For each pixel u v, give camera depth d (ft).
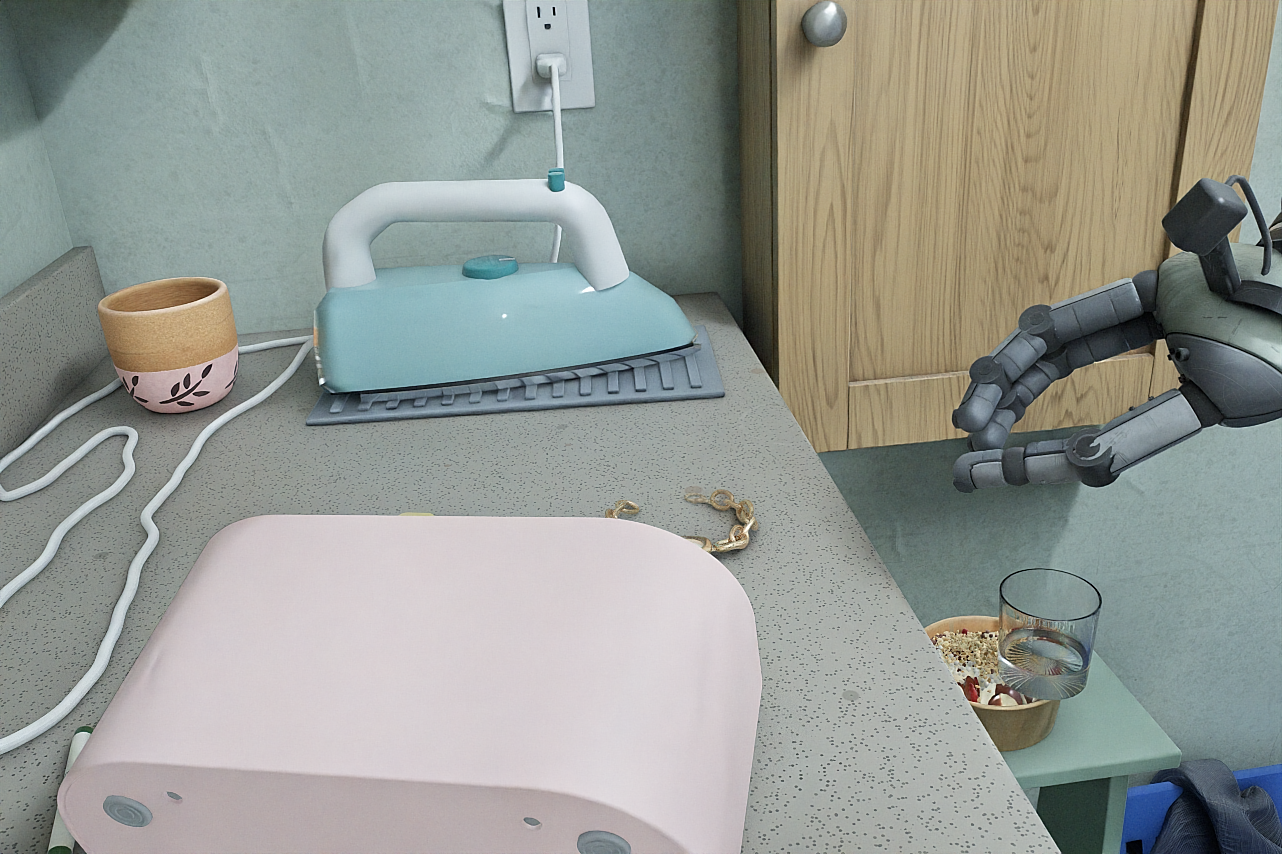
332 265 2.604
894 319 2.977
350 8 2.931
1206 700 4.256
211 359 2.621
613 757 0.912
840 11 2.523
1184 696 4.235
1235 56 2.764
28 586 1.966
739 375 2.698
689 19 3.038
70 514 2.218
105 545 2.089
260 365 2.967
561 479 2.233
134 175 3.039
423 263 3.228
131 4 2.868
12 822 1.420
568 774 0.893
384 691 0.982
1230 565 4.006
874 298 2.946
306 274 3.203
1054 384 3.083
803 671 1.612
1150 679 4.182
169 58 2.930
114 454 2.479
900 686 1.568
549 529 1.110
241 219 3.119
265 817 0.992
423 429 2.507
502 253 3.243
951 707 1.520
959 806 1.350
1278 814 4.302
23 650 1.781
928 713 1.511
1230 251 1.486
